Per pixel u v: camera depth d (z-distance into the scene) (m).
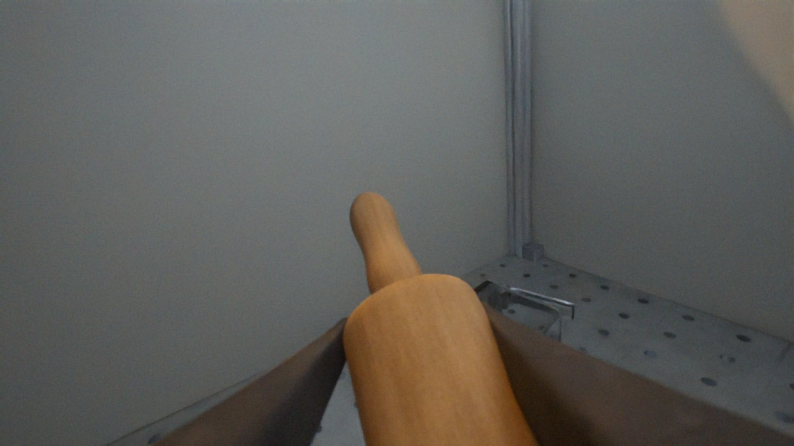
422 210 0.534
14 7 0.270
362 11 0.417
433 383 0.069
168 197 0.352
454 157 0.545
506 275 0.596
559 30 0.498
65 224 0.314
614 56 0.448
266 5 0.361
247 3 0.352
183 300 0.380
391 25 0.441
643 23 0.412
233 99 0.364
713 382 0.349
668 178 0.435
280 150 0.401
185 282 0.377
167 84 0.331
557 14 0.494
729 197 0.389
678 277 0.457
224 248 0.391
